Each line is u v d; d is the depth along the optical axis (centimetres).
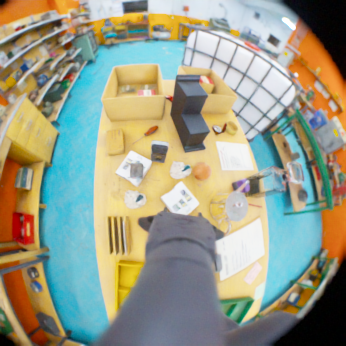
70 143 154.3
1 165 62.7
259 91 64.4
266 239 34.6
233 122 53.2
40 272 80.0
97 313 76.3
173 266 7.2
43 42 104.6
